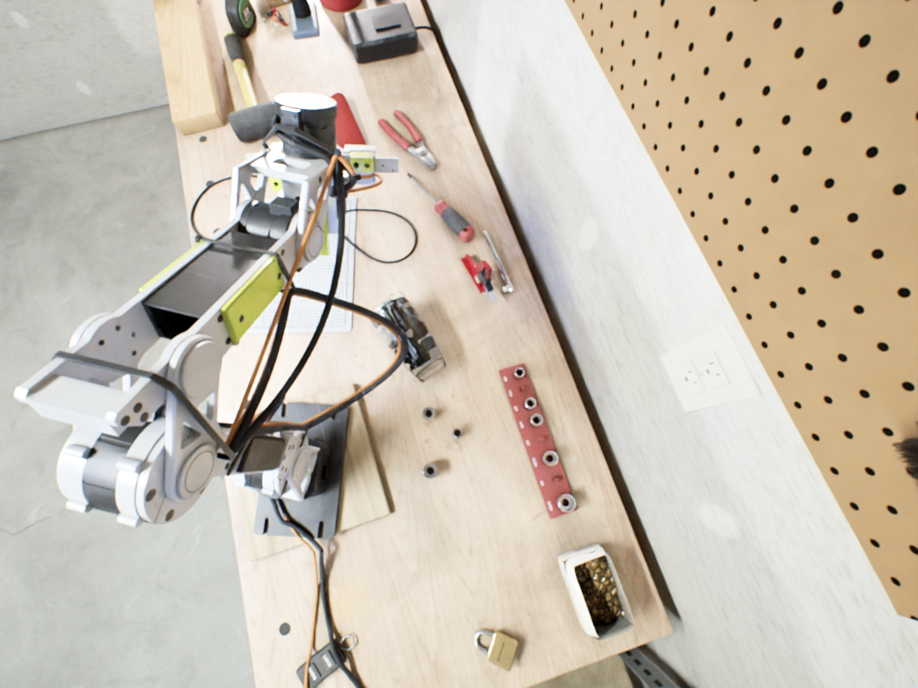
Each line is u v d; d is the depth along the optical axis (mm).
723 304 383
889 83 207
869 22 208
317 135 411
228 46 910
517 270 786
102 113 1953
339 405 534
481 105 873
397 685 591
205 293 314
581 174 562
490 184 842
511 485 673
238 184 388
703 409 453
